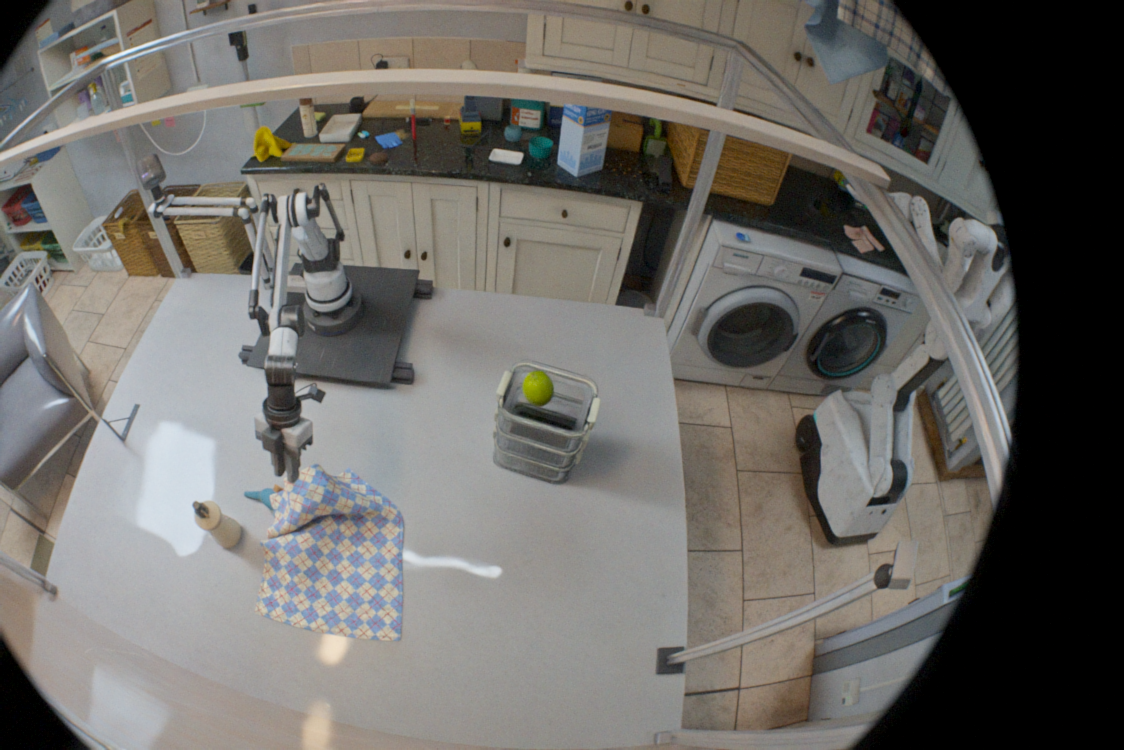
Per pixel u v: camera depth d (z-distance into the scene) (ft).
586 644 2.840
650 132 5.874
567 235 6.171
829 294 5.496
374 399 4.038
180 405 3.944
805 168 6.324
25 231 8.150
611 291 6.770
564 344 4.404
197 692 1.789
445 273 7.035
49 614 1.629
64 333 6.412
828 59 2.427
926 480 5.927
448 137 6.129
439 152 5.872
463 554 3.262
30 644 0.858
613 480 3.602
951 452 5.481
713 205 5.369
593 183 5.493
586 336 4.463
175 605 2.848
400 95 6.816
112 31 5.602
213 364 4.232
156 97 6.425
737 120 1.365
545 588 3.104
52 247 8.537
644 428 3.876
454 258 6.796
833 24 2.196
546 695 2.624
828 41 2.328
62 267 9.081
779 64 4.396
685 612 2.927
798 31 3.918
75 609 2.577
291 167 5.758
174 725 0.970
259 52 6.312
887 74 3.776
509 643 2.864
